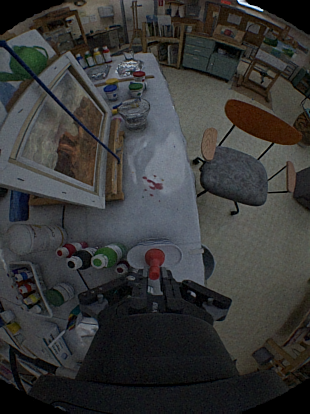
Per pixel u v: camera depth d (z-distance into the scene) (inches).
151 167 18.33
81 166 10.90
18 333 13.04
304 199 41.07
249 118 21.29
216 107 53.60
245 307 39.70
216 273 42.58
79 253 11.79
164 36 37.09
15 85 3.31
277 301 39.13
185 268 16.29
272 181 47.53
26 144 5.60
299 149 50.62
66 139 8.89
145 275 6.03
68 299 14.15
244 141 50.39
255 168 29.02
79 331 14.47
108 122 14.89
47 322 14.18
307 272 40.47
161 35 35.18
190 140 50.20
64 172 8.96
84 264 11.47
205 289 4.69
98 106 12.97
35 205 17.39
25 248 9.68
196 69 60.71
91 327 14.72
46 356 8.08
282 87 62.80
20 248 9.30
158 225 17.17
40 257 16.49
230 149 30.14
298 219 44.84
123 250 15.26
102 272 16.26
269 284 40.92
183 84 56.76
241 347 35.07
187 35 30.74
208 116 52.44
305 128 38.60
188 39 33.52
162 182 17.99
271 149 50.02
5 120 3.60
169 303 3.48
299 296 38.43
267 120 20.02
